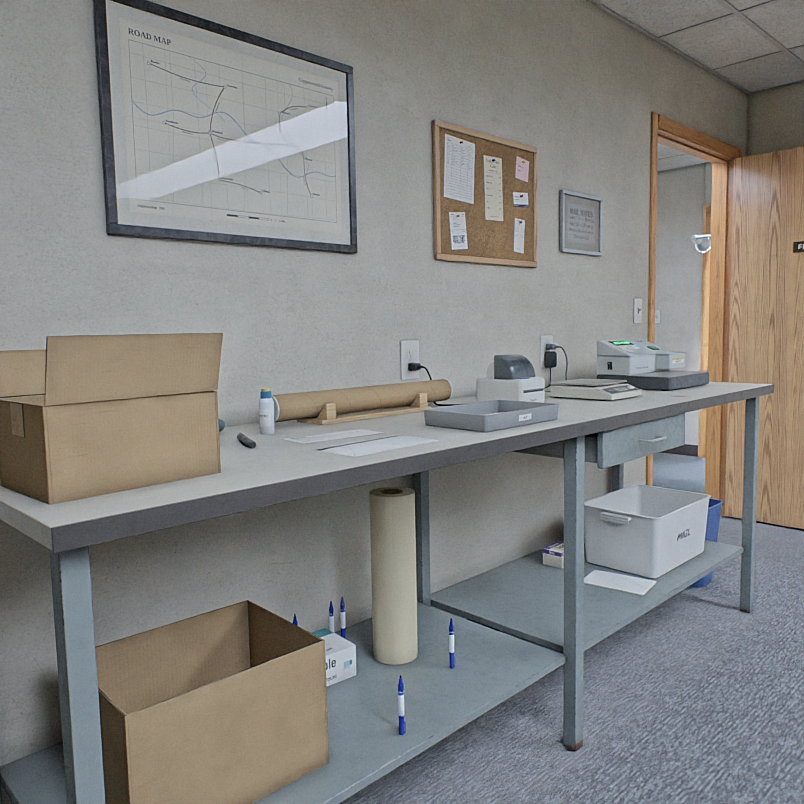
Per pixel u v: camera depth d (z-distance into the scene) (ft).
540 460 9.126
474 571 8.298
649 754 6.133
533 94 8.585
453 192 7.614
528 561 8.648
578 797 5.593
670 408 6.796
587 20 9.322
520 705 6.969
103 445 3.431
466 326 7.951
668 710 6.825
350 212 6.622
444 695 5.532
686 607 9.292
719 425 13.553
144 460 3.591
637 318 10.695
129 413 3.520
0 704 4.781
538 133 8.701
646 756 6.106
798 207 12.188
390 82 6.944
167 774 3.920
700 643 8.240
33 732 4.940
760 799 5.527
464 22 7.647
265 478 3.756
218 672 5.191
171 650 4.930
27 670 4.890
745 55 11.336
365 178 6.787
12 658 4.818
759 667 7.639
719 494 13.686
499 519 8.582
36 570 4.894
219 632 5.176
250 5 5.815
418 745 4.884
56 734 5.051
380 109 6.872
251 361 6.011
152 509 3.174
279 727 4.408
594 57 9.490
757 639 8.314
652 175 10.734
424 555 7.382
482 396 7.000
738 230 12.921
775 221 12.466
